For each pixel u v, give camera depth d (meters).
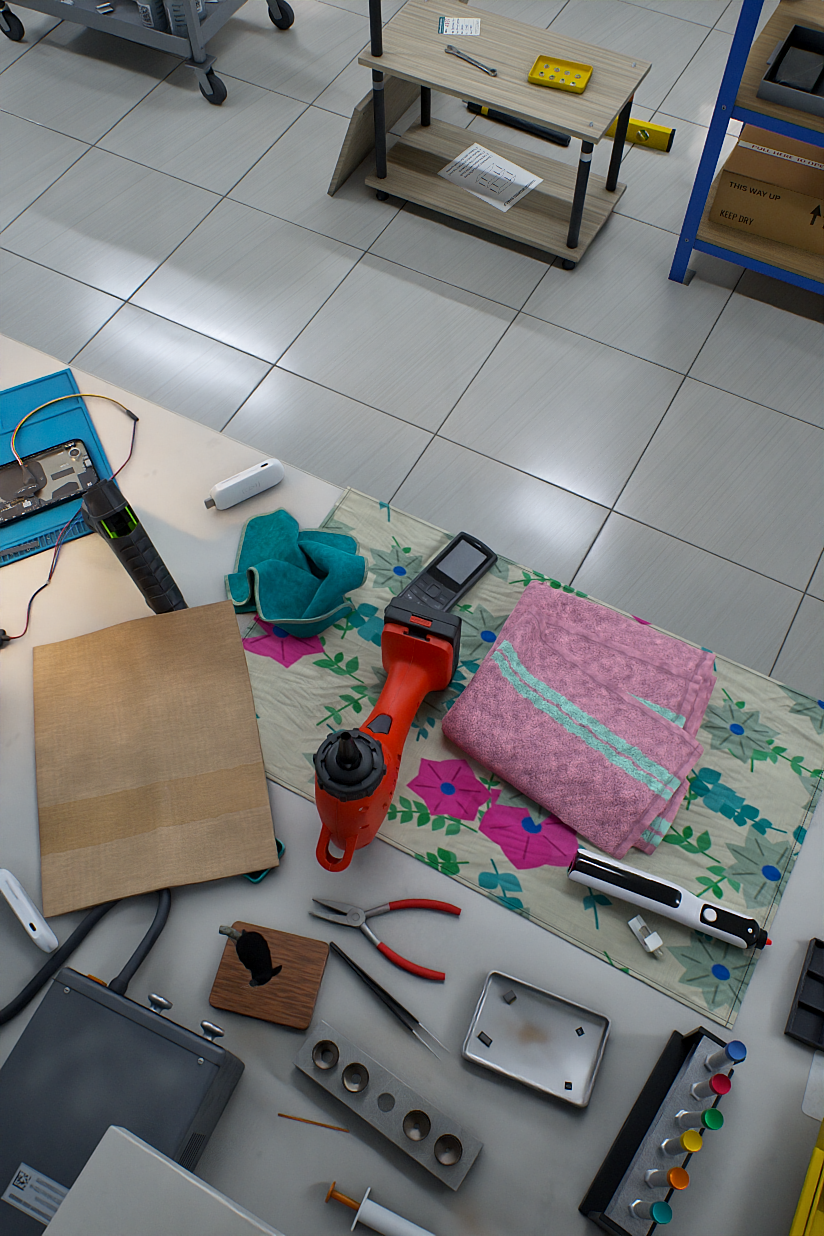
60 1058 0.777
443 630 0.955
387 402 2.221
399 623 0.965
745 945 0.894
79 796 0.982
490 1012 0.886
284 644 1.060
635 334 2.308
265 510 1.142
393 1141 0.818
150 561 1.010
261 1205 0.820
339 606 1.048
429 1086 0.861
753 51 2.051
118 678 1.034
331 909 0.932
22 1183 0.737
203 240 2.466
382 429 2.185
